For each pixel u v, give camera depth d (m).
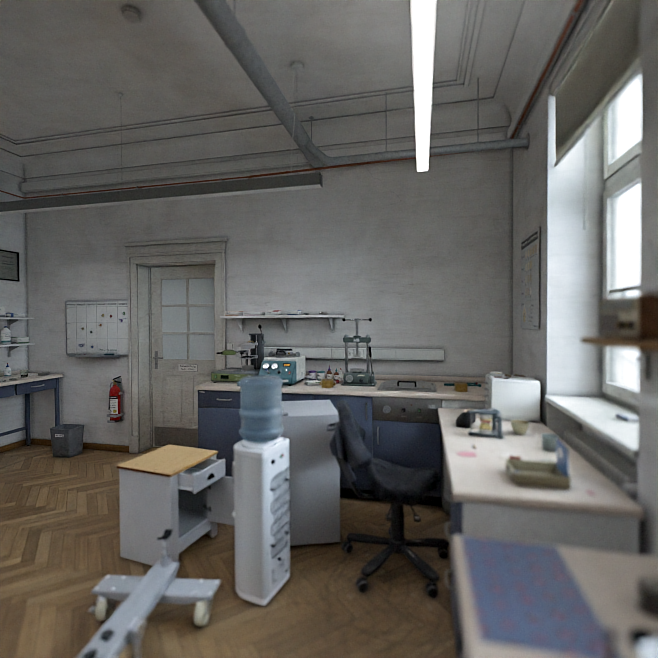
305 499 2.561
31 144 4.159
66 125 3.788
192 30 2.559
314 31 2.573
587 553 1.094
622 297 1.309
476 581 0.975
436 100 3.390
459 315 3.616
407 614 1.972
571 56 2.159
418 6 1.237
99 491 3.419
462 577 0.997
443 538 2.656
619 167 2.225
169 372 4.551
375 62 2.886
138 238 4.376
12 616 1.972
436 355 3.608
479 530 1.519
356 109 3.528
